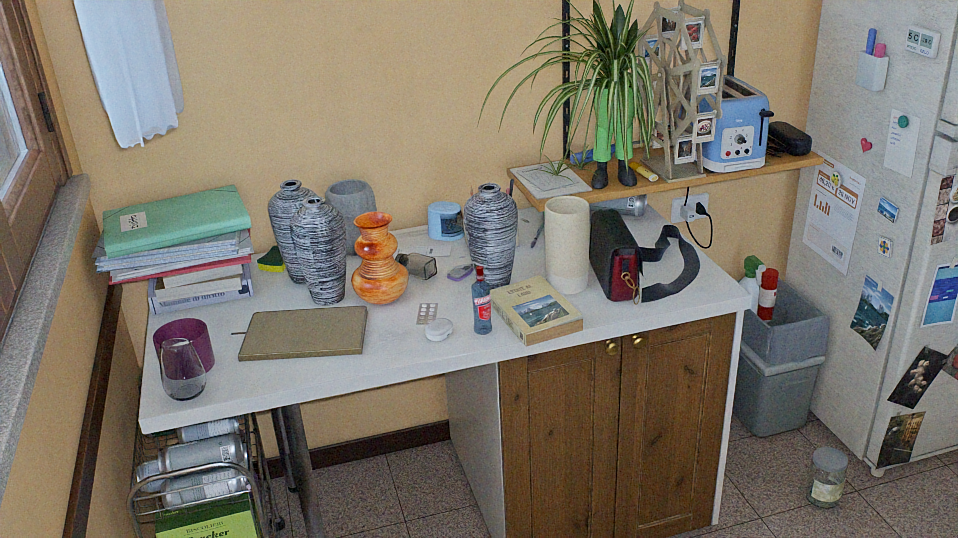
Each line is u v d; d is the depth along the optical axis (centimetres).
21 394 113.7
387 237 191.5
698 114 203.1
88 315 182.4
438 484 252.6
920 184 204.2
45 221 161.0
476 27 212.9
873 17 209.2
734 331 200.0
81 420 160.9
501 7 212.3
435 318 190.5
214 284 195.1
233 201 202.3
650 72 219.7
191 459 175.7
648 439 208.8
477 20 212.2
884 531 226.9
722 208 259.3
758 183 258.8
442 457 262.9
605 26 195.9
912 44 196.0
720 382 205.8
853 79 220.7
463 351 178.8
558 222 188.1
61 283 145.1
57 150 175.1
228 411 168.5
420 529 237.2
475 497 243.5
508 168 231.3
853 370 242.5
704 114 218.1
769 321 258.6
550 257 194.0
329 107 212.0
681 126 208.9
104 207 207.8
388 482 254.4
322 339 182.6
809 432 263.6
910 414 232.6
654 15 211.8
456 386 241.1
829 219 241.0
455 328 186.7
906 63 201.4
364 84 211.8
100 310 195.0
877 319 228.3
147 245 187.1
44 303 134.3
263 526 181.1
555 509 211.1
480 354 179.0
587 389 195.9
